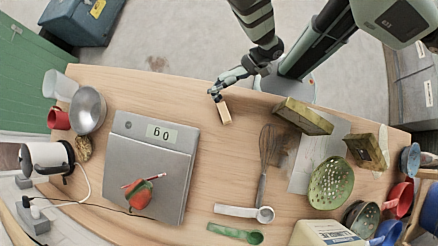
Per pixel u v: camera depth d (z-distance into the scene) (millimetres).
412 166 440
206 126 543
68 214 410
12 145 1465
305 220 472
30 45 808
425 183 373
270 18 281
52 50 1115
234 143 535
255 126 540
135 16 1619
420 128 1035
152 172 467
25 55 784
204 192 517
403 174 490
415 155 439
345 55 1509
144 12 1621
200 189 518
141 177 465
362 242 278
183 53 1535
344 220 477
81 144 503
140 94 562
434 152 827
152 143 490
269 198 509
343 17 496
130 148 477
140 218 506
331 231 377
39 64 996
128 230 499
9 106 704
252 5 230
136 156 474
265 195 511
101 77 576
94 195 517
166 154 473
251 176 520
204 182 521
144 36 1575
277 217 499
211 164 528
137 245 431
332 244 301
